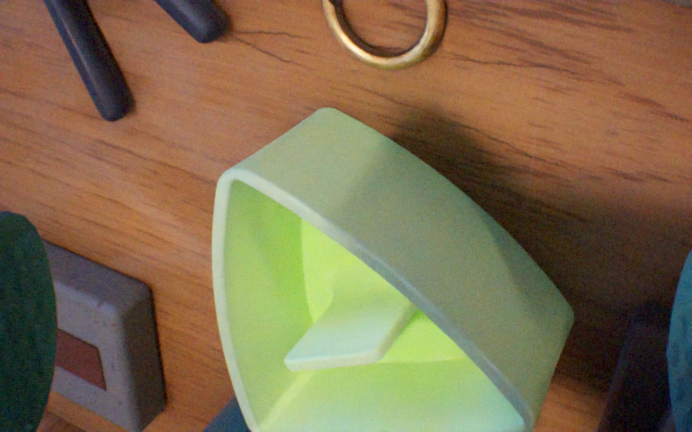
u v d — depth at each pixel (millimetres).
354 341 221
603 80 197
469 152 225
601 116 202
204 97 261
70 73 286
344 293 251
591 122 204
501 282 218
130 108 274
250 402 253
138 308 316
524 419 201
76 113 294
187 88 263
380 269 200
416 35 216
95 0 263
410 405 244
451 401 235
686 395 94
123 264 324
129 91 276
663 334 210
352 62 229
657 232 210
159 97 271
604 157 207
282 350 264
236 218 222
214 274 229
